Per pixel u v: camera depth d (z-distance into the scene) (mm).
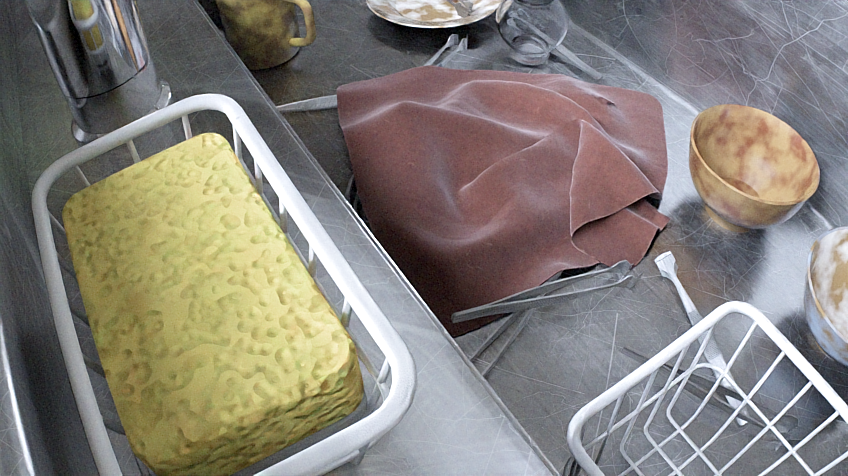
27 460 126
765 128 469
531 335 420
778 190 466
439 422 190
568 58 604
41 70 331
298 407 156
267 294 171
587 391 391
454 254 435
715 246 461
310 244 181
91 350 208
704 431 366
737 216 426
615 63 614
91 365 167
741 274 442
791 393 376
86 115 264
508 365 406
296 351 160
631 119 555
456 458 182
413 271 435
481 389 196
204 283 174
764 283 436
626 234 464
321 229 182
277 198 252
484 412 191
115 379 154
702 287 437
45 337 191
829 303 407
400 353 155
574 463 316
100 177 265
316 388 155
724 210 431
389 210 447
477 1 681
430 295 437
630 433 370
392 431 188
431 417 191
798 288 431
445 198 471
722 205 429
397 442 186
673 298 432
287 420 158
